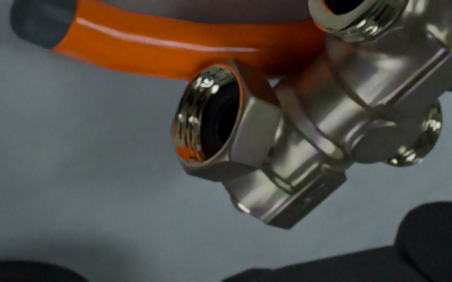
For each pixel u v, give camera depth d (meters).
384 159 0.193
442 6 0.164
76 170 0.226
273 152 0.184
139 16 0.187
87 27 0.175
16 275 0.234
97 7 0.178
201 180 0.252
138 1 0.194
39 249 0.243
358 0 0.180
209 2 0.203
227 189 0.194
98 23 0.177
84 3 0.176
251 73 0.184
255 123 0.174
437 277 0.061
